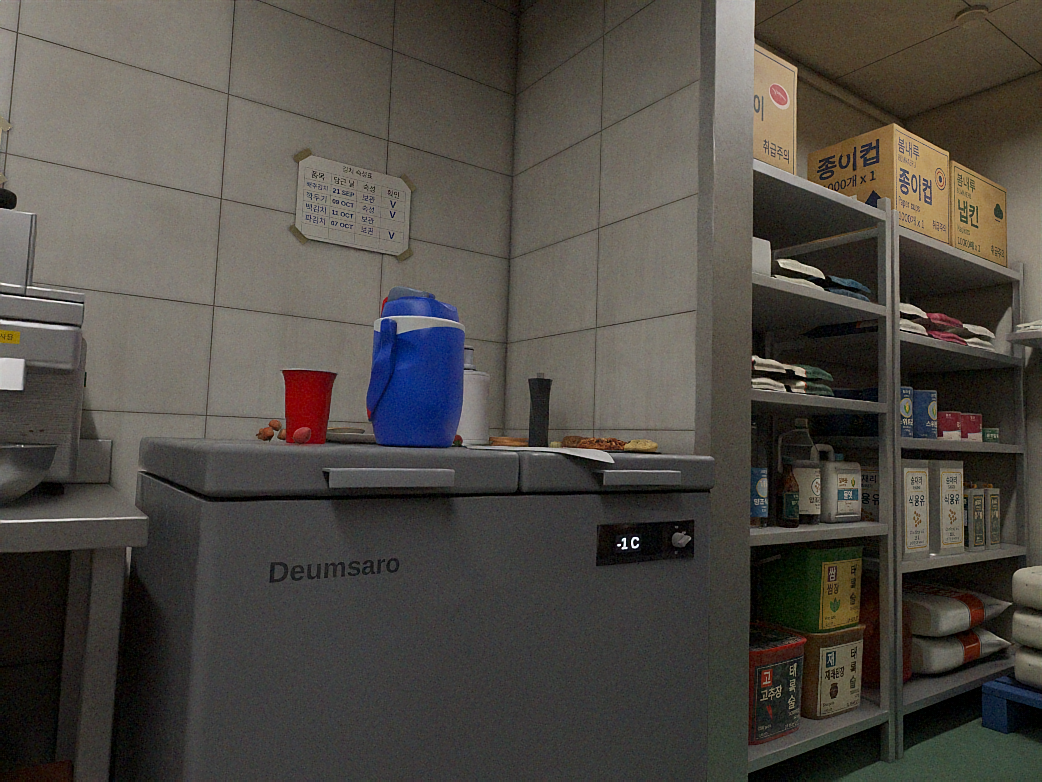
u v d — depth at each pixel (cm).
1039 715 261.7
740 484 144.8
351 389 177.4
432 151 193.7
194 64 159.6
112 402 147.5
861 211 225.2
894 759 221.2
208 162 160.4
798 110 294.1
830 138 306.9
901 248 253.7
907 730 246.5
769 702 194.4
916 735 242.3
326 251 175.3
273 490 88.4
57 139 144.0
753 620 262.7
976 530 264.9
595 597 118.0
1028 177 296.9
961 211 272.0
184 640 88.0
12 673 135.9
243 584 86.3
